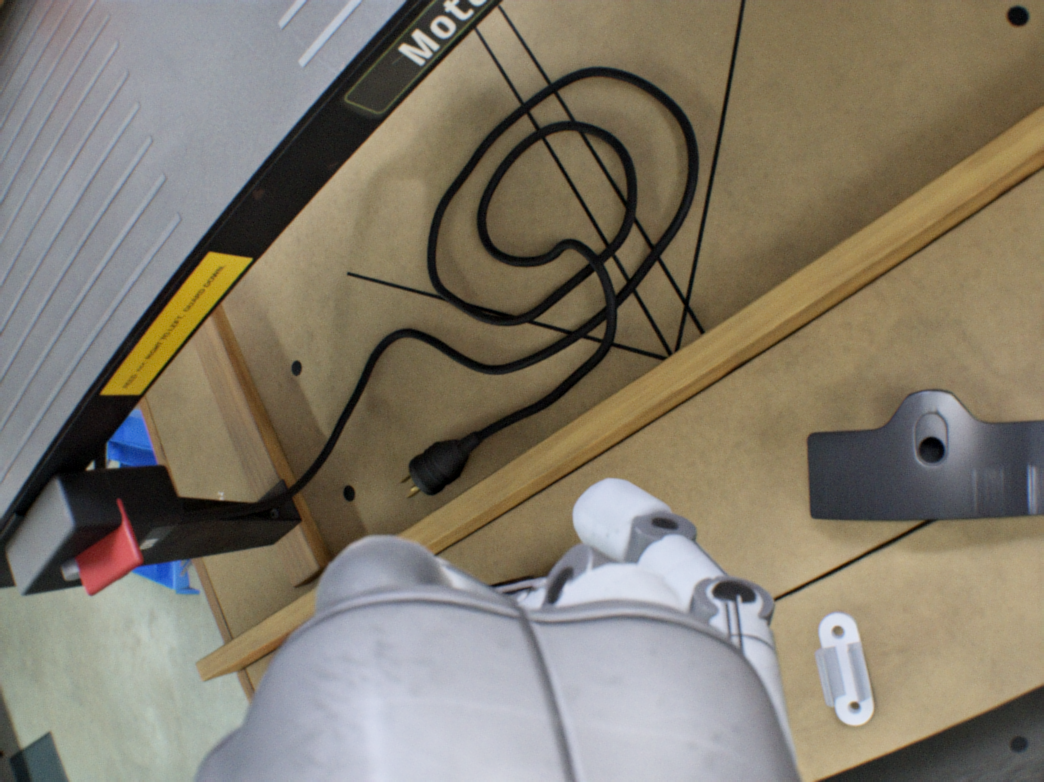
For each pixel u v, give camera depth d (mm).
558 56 552
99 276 334
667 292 512
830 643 451
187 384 777
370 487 647
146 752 2443
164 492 431
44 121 370
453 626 90
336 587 103
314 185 301
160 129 310
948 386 422
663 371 474
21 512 403
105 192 333
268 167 278
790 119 467
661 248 507
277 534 662
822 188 458
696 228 501
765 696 94
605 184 534
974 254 412
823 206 458
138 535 423
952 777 453
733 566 490
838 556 455
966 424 388
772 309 439
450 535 568
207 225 291
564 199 551
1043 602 391
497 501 537
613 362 533
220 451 749
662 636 92
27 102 384
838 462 430
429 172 613
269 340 710
